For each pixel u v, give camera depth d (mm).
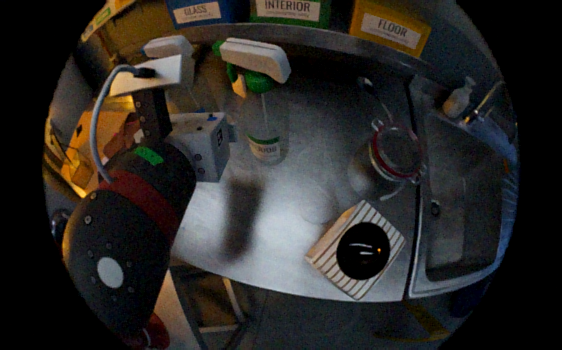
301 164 429
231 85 521
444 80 452
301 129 462
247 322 930
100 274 61
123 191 108
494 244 343
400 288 319
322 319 1013
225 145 242
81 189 409
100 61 624
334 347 913
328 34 294
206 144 194
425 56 415
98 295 51
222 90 516
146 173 131
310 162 431
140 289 82
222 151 232
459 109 442
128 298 70
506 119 356
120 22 419
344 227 263
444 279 320
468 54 303
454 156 621
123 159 138
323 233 375
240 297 1084
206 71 552
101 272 62
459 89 404
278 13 286
